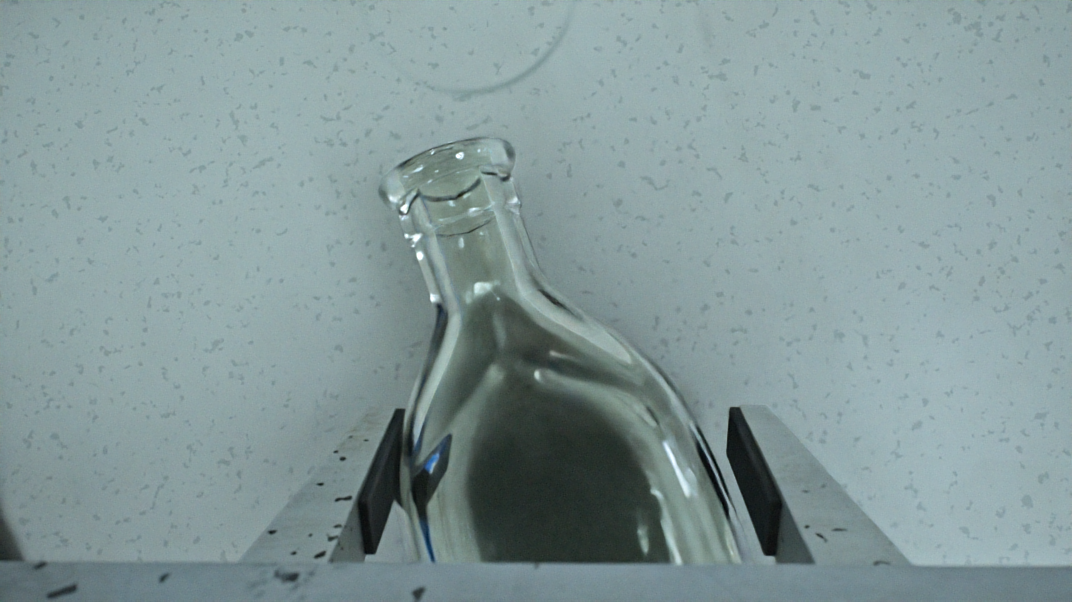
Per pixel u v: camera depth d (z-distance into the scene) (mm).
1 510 179
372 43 180
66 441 179
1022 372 166
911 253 169
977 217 169
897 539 166
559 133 176
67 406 179
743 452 140
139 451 178
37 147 183
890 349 168
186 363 178
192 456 177
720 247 172
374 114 179
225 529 176
